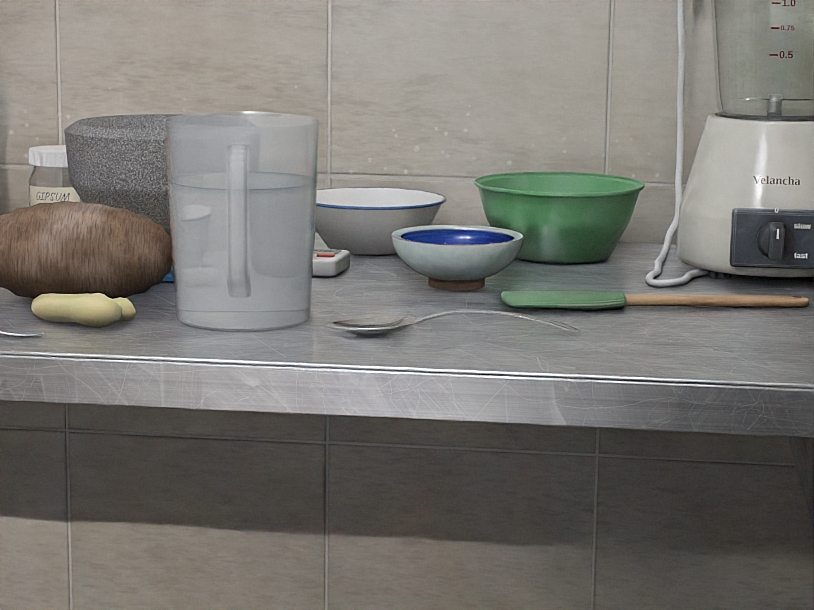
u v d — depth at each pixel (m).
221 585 2.096
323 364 1.356
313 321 1.509
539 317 1.475
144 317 1.516
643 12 1.914
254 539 2.080
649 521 2.017
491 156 1.963
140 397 1.378
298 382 1.360
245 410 1.370
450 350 1.406
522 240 1.659
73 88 2.008
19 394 1.390
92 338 1.432
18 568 2.124
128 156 1.711
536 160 1.958
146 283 1.571
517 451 2.022
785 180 1.686
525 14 1.930
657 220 1.953
